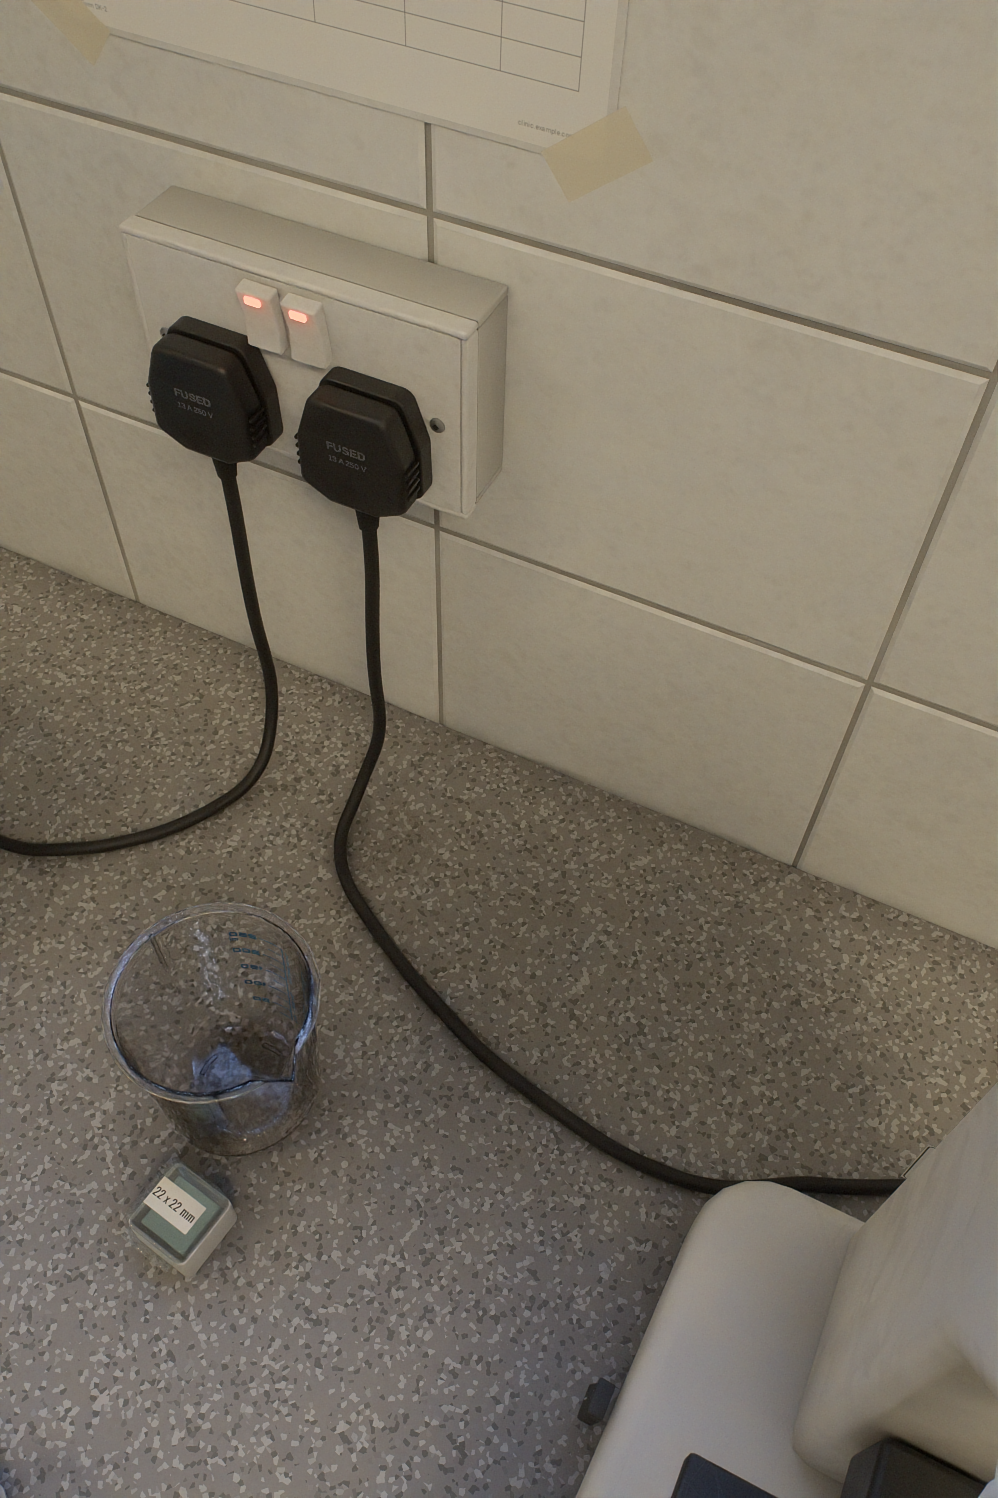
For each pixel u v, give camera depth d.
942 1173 0.350
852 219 0.370
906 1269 0.347
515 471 0.508
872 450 0.425
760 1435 0.422
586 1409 0.447
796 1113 0.541
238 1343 0.481
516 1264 0.501
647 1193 0.519
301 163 0.444
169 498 0.631
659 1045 0.559
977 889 0.570
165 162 0.472
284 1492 0.452
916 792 0.540
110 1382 0.472
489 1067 0.547
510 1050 0.556
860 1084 0.550
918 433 0.412
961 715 0.498
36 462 0.661
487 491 0.524
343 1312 0.489
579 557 0.528
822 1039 0.562
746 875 0.614
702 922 0.597
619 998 0.572
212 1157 0.524
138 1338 0.481
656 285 0.417
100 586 0.726
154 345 0.468
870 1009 0.572
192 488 0.616
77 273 0.539
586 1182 0.521
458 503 0.486
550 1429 0.466
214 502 0.616
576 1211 0.514
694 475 0.468
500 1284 0.496
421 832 0.625
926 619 0.468
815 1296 0.449
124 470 0.631
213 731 0.660
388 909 0.598
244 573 0.559
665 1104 0.542
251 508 0.606
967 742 0.505
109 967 0.576
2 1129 0.529
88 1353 0.478
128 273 0.525
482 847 0.620
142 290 0.479
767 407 0.431
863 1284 0.399
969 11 0.318
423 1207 0.514
